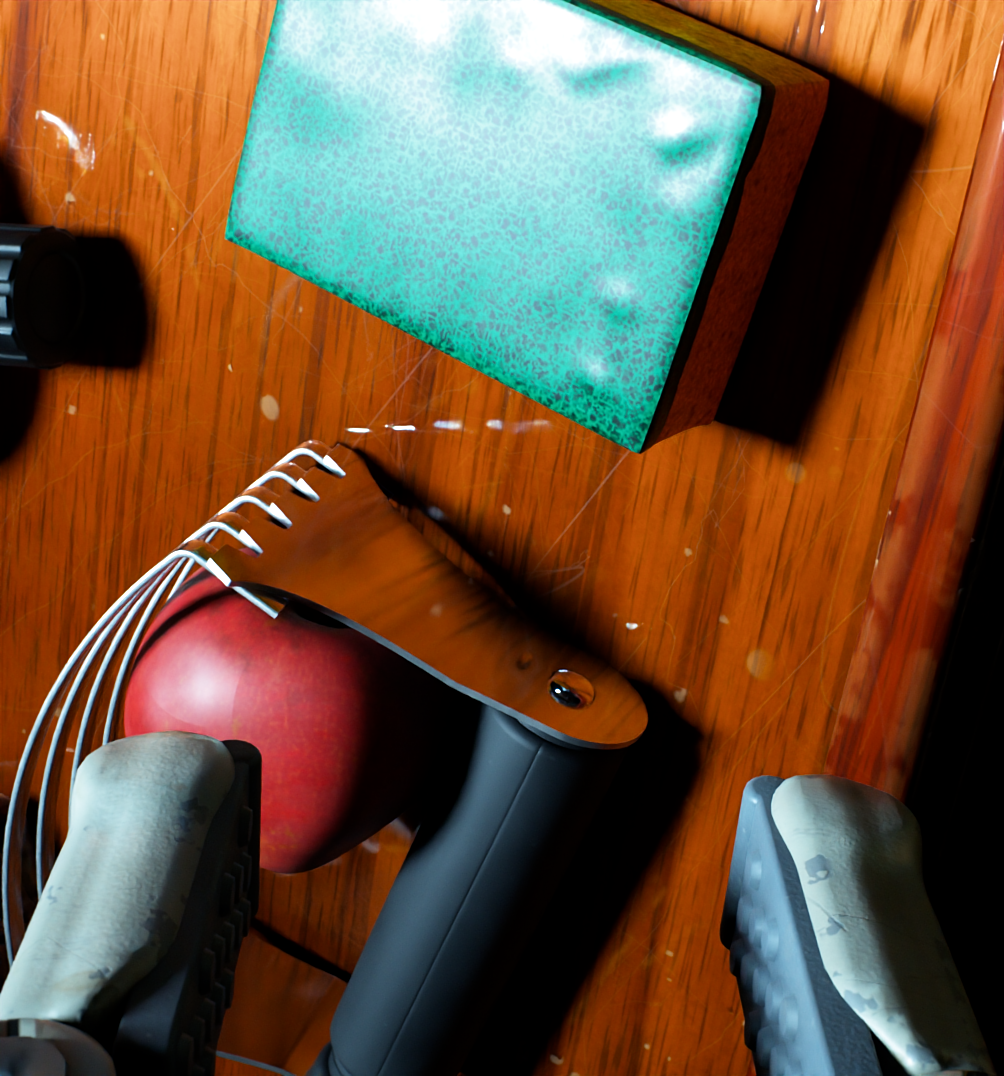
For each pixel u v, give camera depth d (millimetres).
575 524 372
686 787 376
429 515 388
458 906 371
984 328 291
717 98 298
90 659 366
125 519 429
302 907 435
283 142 343
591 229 316
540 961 405
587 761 355
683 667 369
